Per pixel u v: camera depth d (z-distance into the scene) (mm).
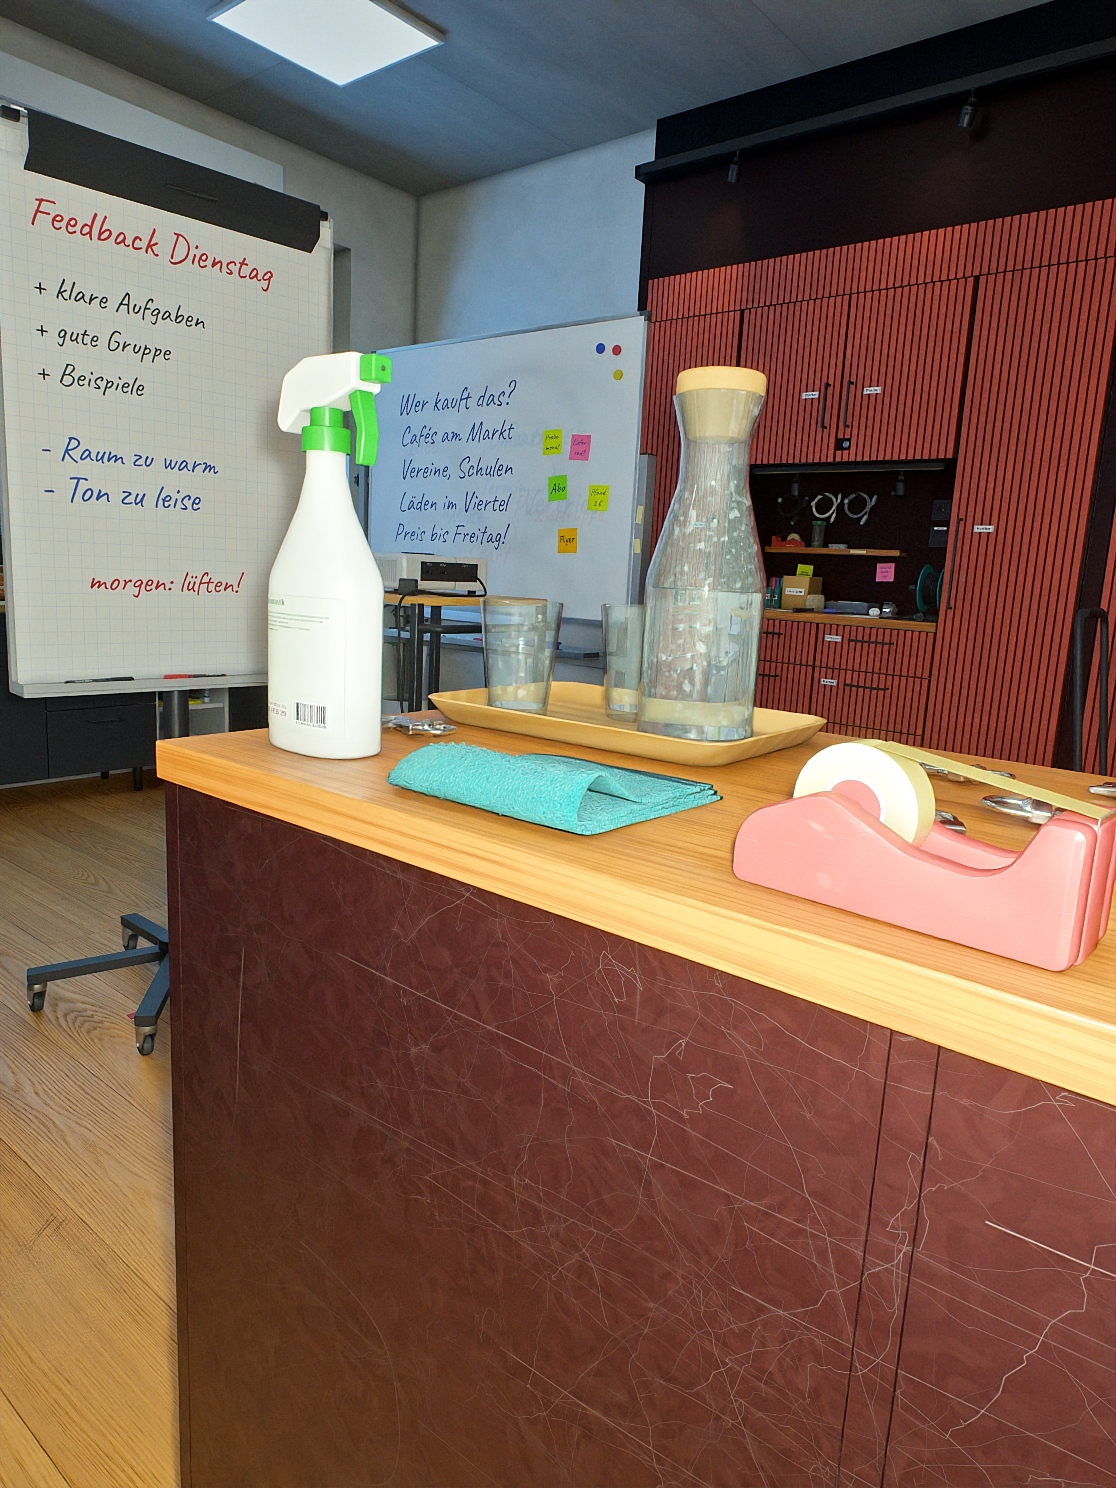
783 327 3877
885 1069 373
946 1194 363
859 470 3830
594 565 2958
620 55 3700
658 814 552
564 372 2951
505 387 3105
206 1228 739
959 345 3463
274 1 3403
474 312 5080
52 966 2153
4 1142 1688
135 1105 1818
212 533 2078
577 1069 476
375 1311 608
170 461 1992
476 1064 523
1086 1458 340
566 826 496
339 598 644
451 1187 547
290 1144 650
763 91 3889
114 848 3346
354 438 5175
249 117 4389
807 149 3739
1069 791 685
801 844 421
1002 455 3410
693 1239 441
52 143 1720
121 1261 1420
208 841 677
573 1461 507
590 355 2884
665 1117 444
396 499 3481
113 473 1918
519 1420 531
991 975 352
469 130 4408
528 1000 493
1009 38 3312
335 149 4688
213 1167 722
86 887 2954
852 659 3840
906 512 4101
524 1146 506
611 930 448
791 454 3912
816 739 852
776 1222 412
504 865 488
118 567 1954
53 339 1806
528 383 3044
